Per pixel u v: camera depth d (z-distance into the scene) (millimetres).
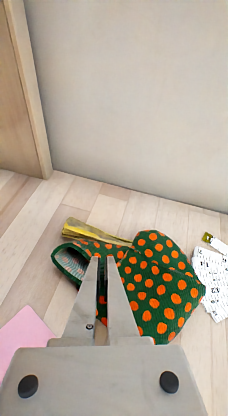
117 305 130
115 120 240
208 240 259
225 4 154
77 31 189
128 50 190
